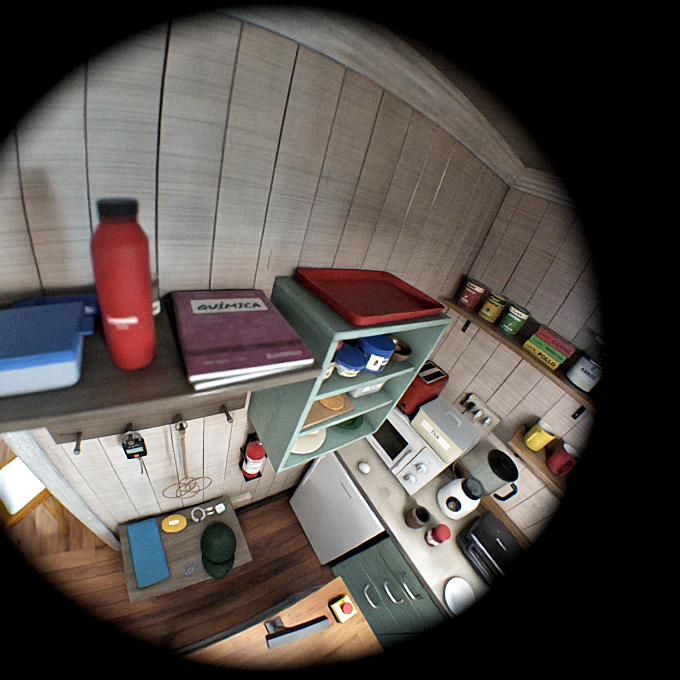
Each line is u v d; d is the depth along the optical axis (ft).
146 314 1.053
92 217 1.217
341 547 3.851
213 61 0.999
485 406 3.236
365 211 1.978
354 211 1.935
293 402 1.934
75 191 1.104
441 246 2.709
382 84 1.345
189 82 1.024
